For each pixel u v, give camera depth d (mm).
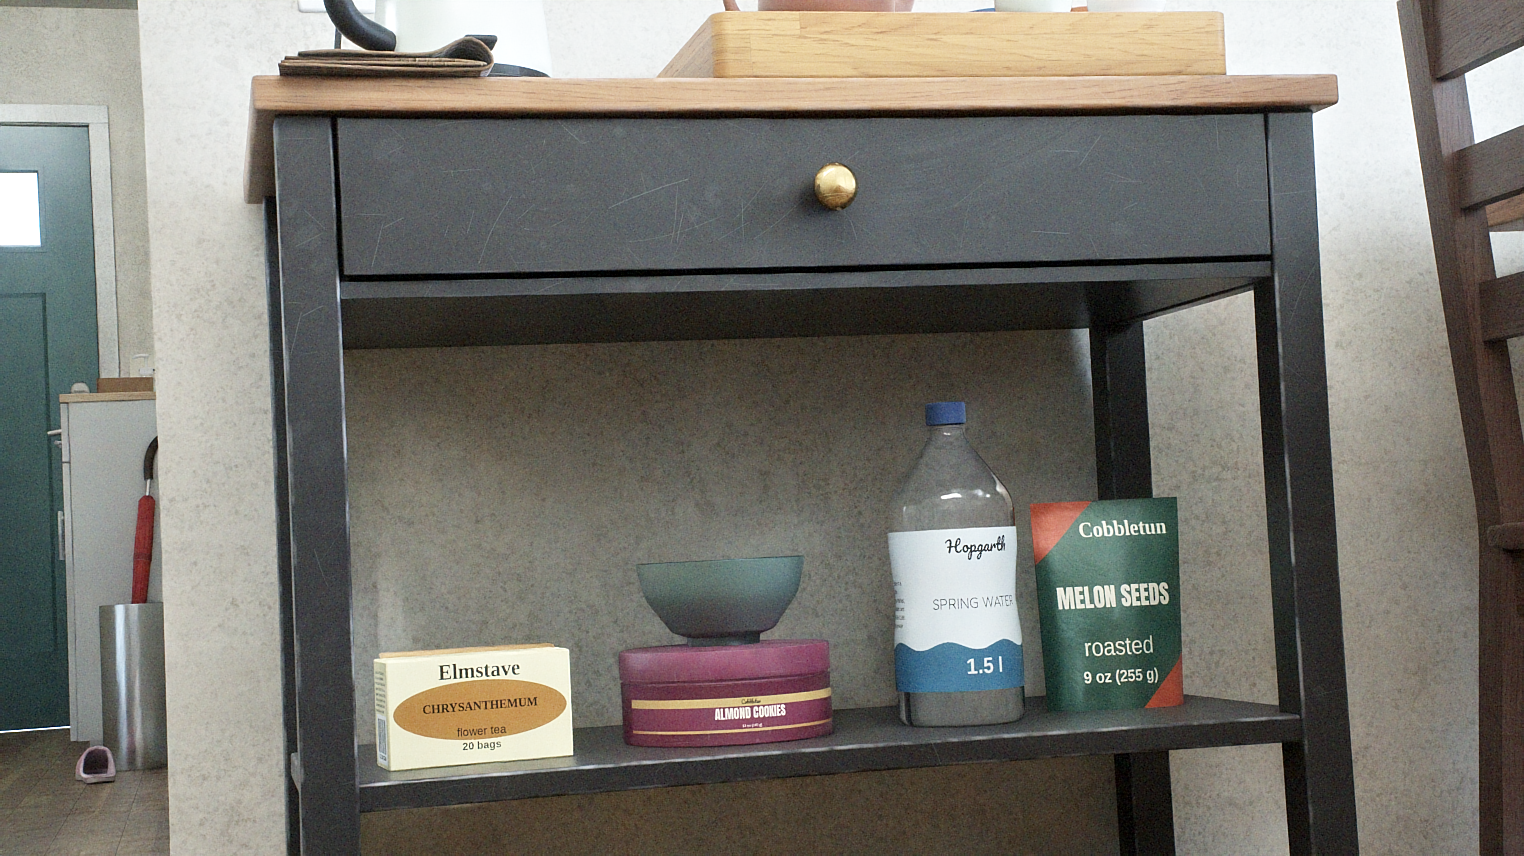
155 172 1933
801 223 1646
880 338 2080
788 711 1704
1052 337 2121
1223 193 1728
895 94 1657
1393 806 2175
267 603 1934
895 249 1663
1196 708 1831
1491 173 1867
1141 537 1888
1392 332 2205
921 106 1662
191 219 1938
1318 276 1746
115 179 7950
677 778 1609
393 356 1972
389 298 1582
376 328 1770
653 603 1751
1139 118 1715
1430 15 1924
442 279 1674
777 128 1646
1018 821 2085
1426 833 2181
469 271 1586
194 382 1930
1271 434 1753
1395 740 2180
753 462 2044
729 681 1691
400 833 1950
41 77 7913
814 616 2049
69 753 6636
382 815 1947
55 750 6800
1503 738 1902
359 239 1569
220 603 1925
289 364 1555
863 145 1661
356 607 1952
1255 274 1739
